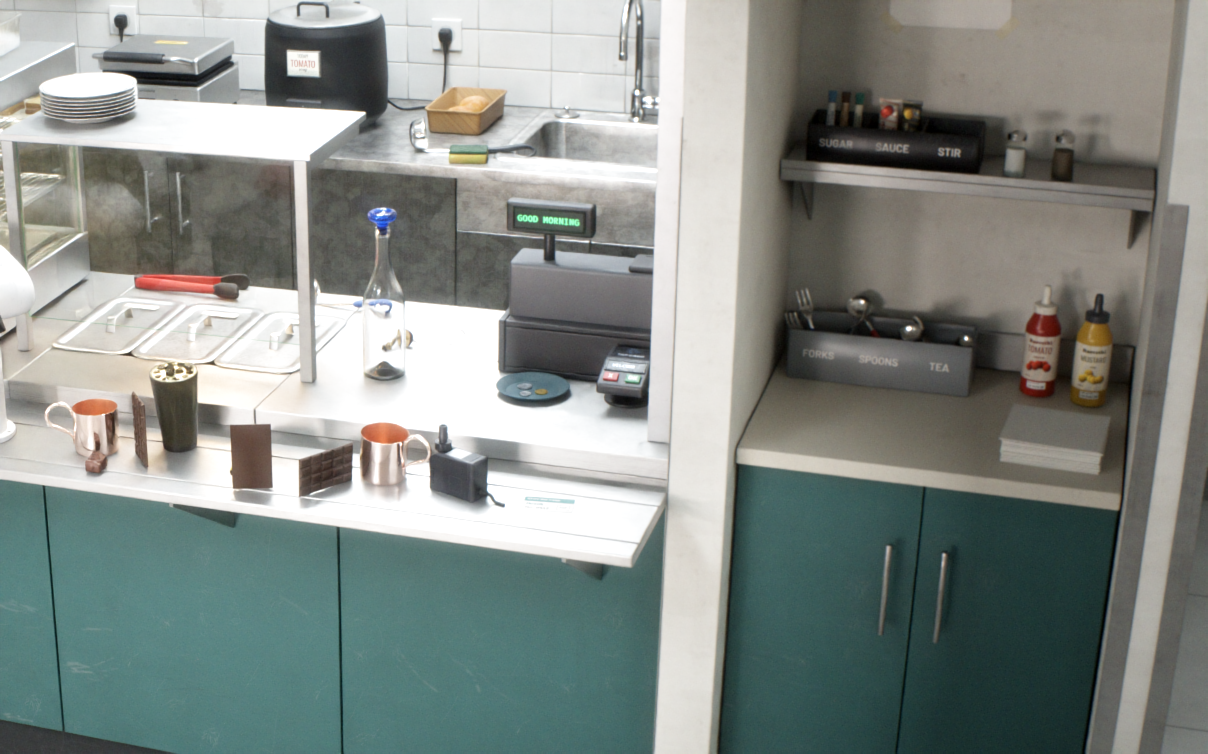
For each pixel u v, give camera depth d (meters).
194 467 3.843
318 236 5.563
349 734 4.141
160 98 5.728
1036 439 3.457
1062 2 3.567
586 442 3.705
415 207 5.414
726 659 3.784
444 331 4.248
